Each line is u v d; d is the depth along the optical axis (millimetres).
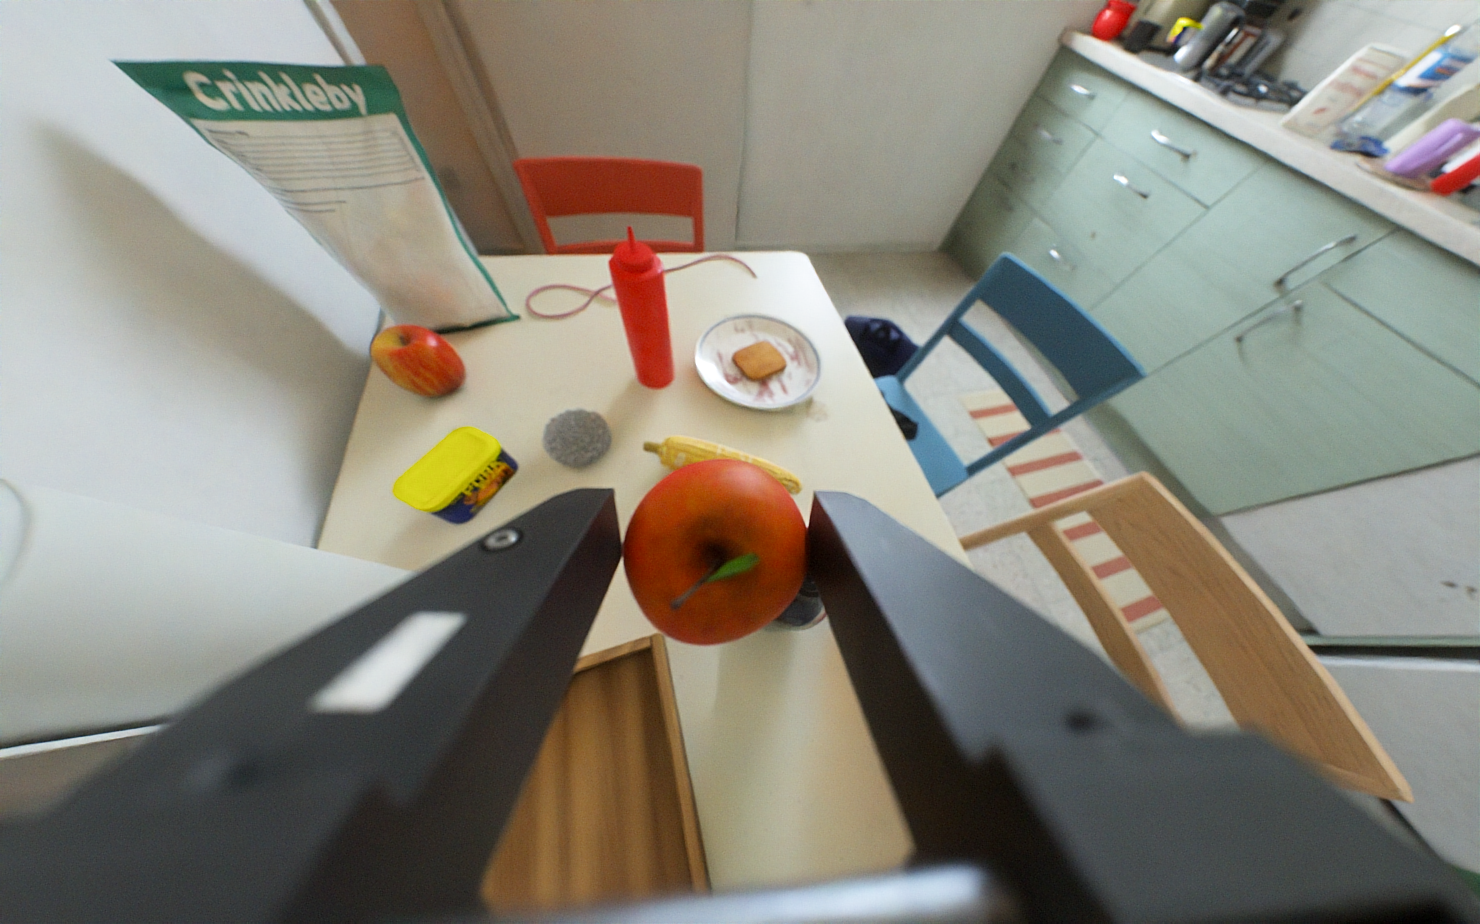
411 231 352
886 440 471
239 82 256
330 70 266
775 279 608
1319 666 353
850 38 1285
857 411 489
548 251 712
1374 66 918
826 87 1391
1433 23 1029
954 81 1477
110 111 250
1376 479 967
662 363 422
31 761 179
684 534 86
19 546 119
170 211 273
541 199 652
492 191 1417
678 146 1348
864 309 1831
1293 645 363
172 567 152
